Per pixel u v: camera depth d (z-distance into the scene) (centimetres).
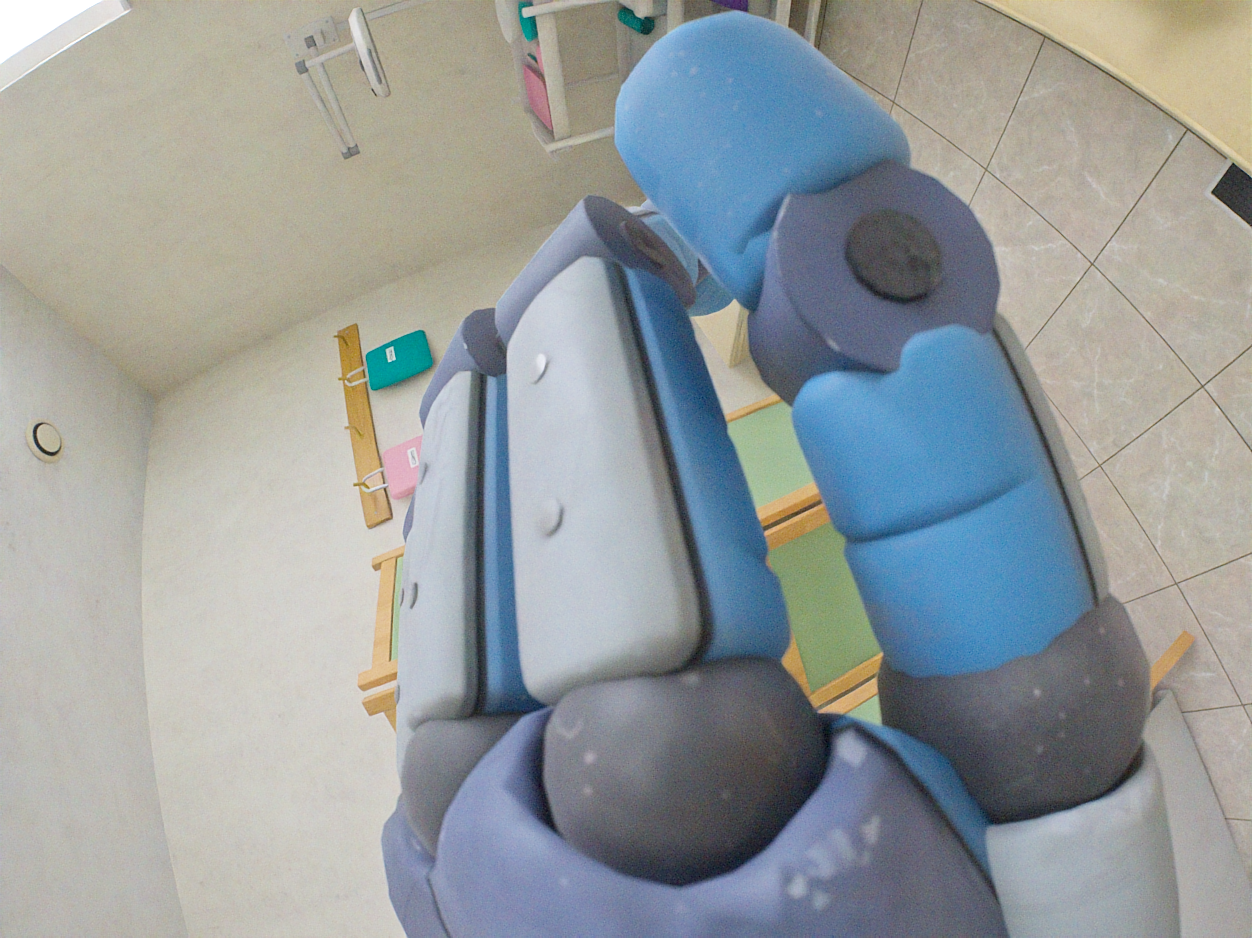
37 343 109.2
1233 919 59.0
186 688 116.5
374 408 156.4
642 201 196.3
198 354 164.4
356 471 144.1
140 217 115.1
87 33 73.7
